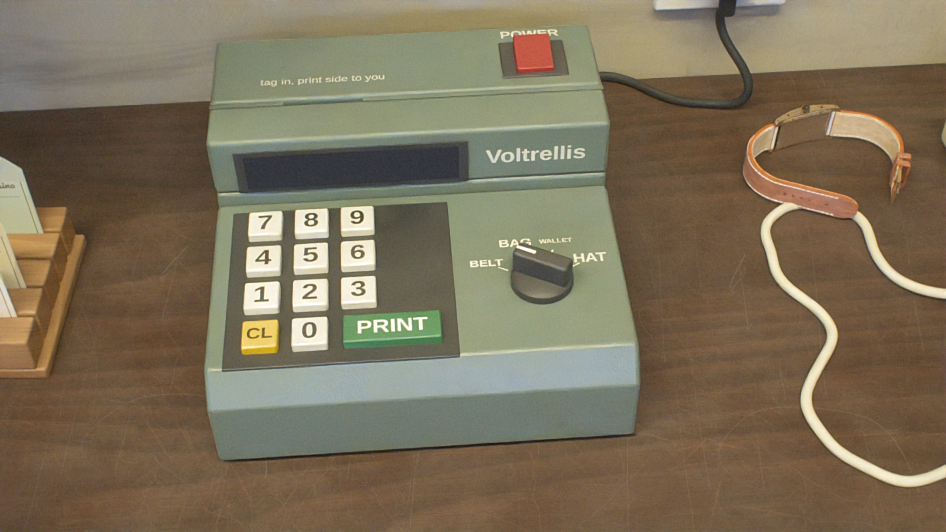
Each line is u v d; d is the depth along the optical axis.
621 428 0.684
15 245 0.751
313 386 0.650
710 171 0.835
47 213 0.769
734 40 0.886
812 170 0.835
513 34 0.760
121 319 0.752
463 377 0.654
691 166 0.839
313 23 0.851
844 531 0.654
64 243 0.768
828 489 0.671
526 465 0.682
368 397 0.652
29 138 0.860
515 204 0.725
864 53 0.902
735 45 0.889
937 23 0.888
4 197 0.739
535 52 0.742
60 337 0.743
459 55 0.747
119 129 0.866
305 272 0.688
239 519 0.660
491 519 0.659
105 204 0.817
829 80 0.897
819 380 0.719
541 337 0.659
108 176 0.835
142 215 0.810
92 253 0.788
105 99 0.882
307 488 0.673
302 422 0.660
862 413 0.703
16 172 0.726
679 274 0.774
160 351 0.736
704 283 0.769
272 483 0.675
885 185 0.825
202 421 0.702
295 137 0.700
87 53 0.854
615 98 0.885
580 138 0.712
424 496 0.669
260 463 0.683
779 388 0.715
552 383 0.656
